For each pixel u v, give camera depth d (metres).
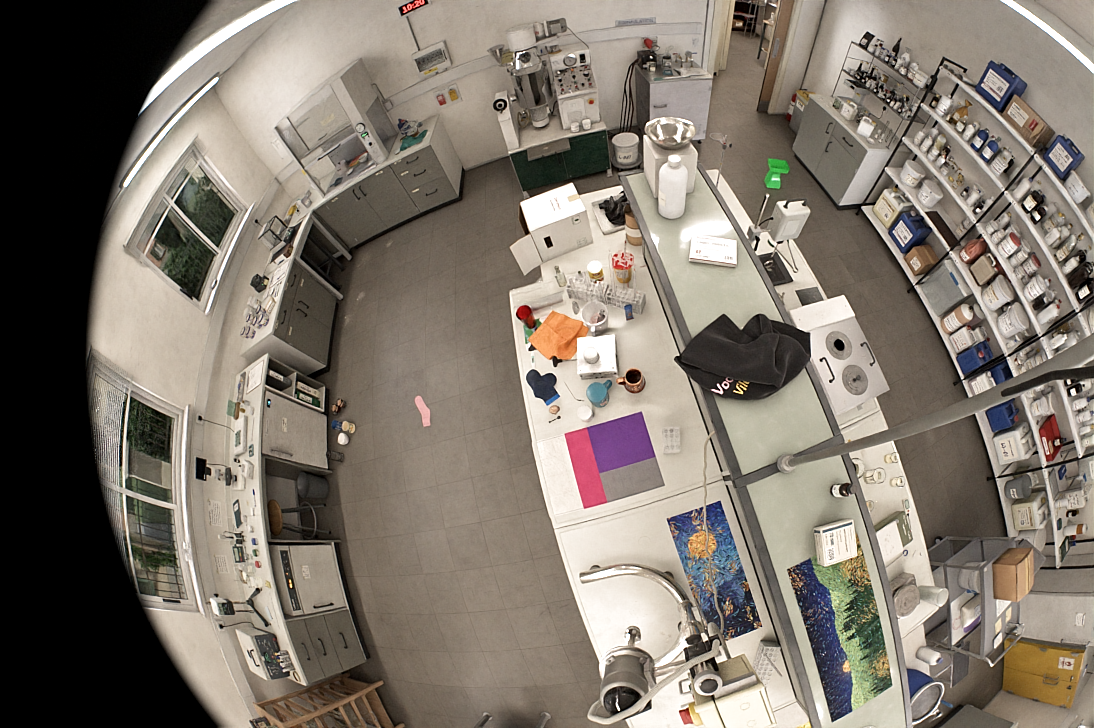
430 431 2.275
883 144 2.429
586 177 3.293
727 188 2.009
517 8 1.913
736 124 3.783
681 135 1.031
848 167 2.726
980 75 1.284
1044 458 1.471
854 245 3.029
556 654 1.709
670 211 1.084
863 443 0.471
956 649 1.136
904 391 2.454
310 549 1.452
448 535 1.990
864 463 1.383
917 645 0.994
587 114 2.663
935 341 2.644
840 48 2.580
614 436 1.429
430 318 2.645
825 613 0.667
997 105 1.175
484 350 2.537
